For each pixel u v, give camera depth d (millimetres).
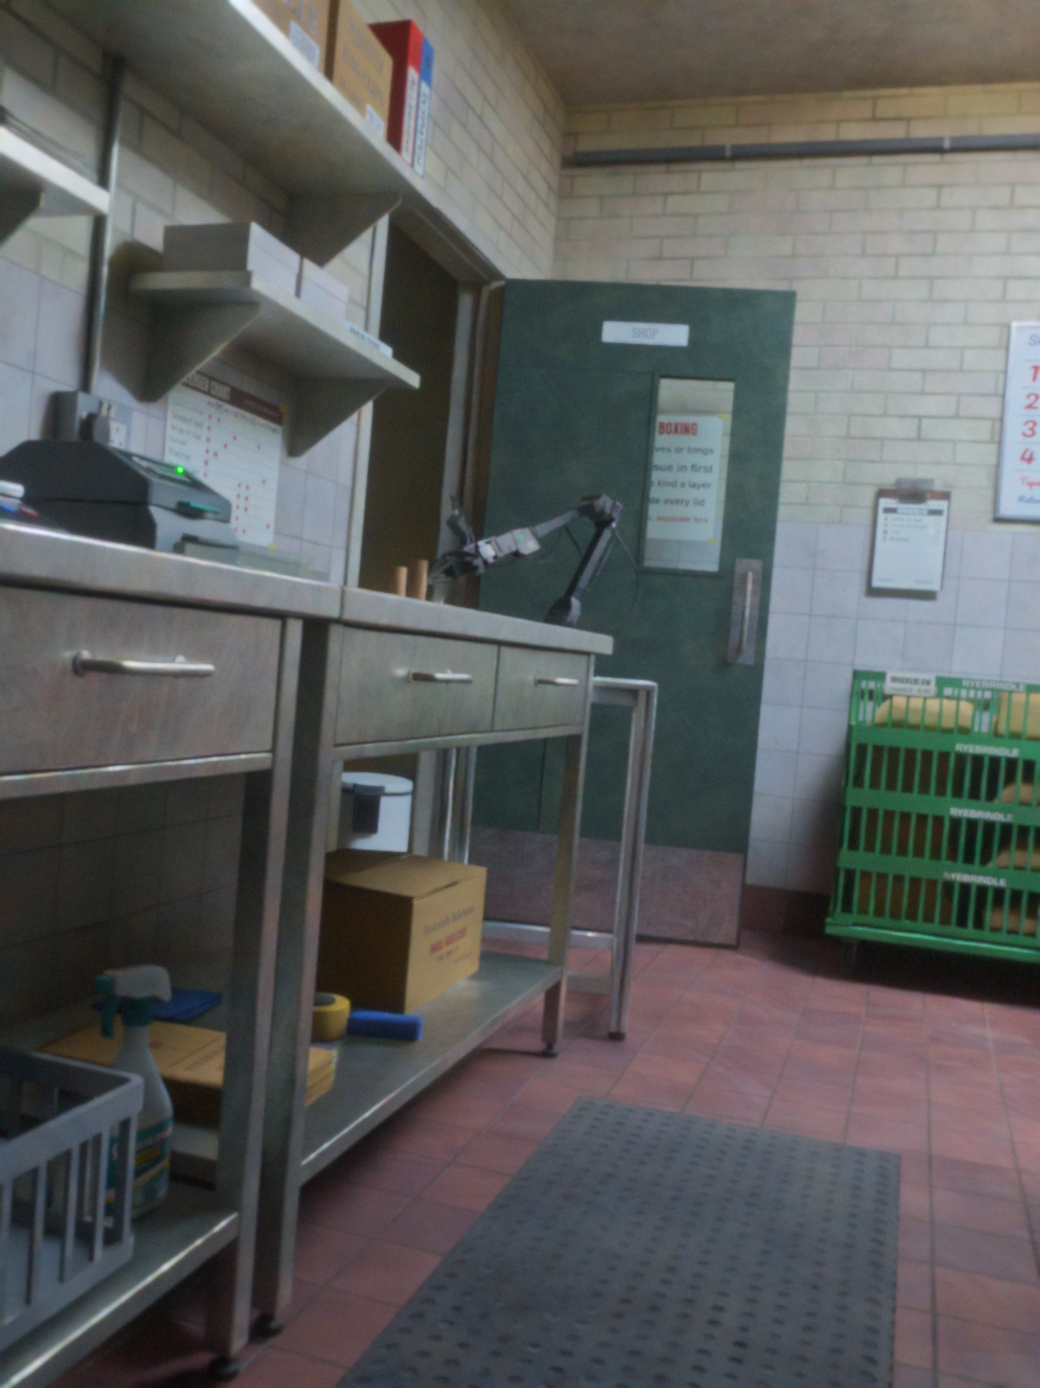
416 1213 1823
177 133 2202
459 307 3940
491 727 2028
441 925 2270
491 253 3720
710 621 3776
